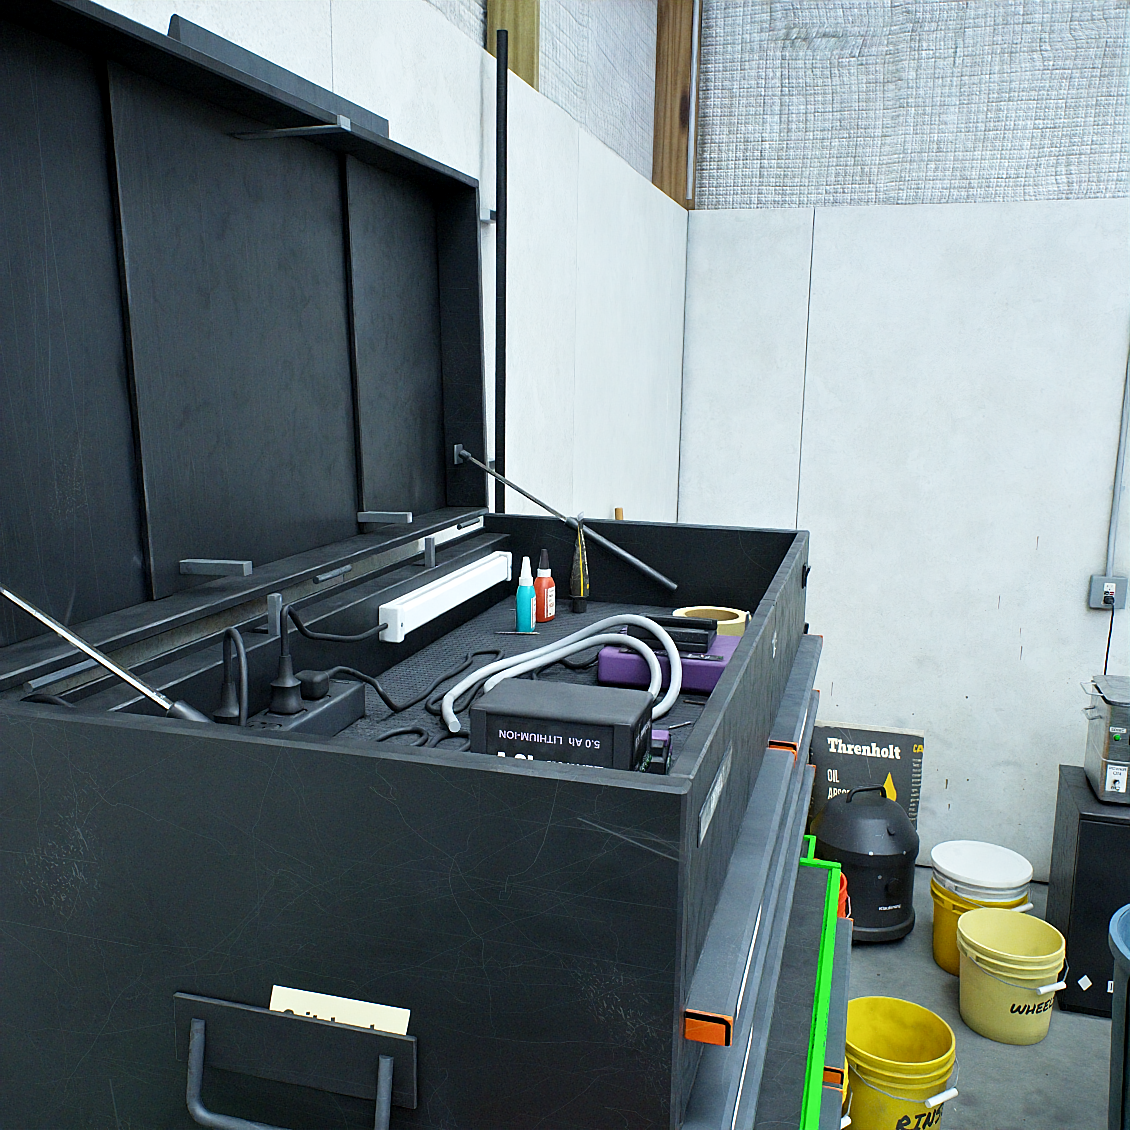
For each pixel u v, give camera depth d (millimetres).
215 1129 761
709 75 4028
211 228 1172
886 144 3907
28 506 934
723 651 1300
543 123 2335
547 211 2401
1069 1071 2998
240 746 728
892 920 3556
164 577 1096
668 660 1274
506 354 2204
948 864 3439
